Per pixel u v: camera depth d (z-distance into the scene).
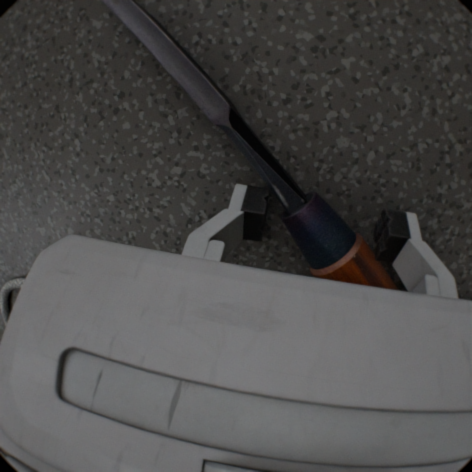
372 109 0.124
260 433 0.072
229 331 0.086
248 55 0.123
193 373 0.079
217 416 0.074
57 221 0.176
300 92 0.126
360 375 0.078
